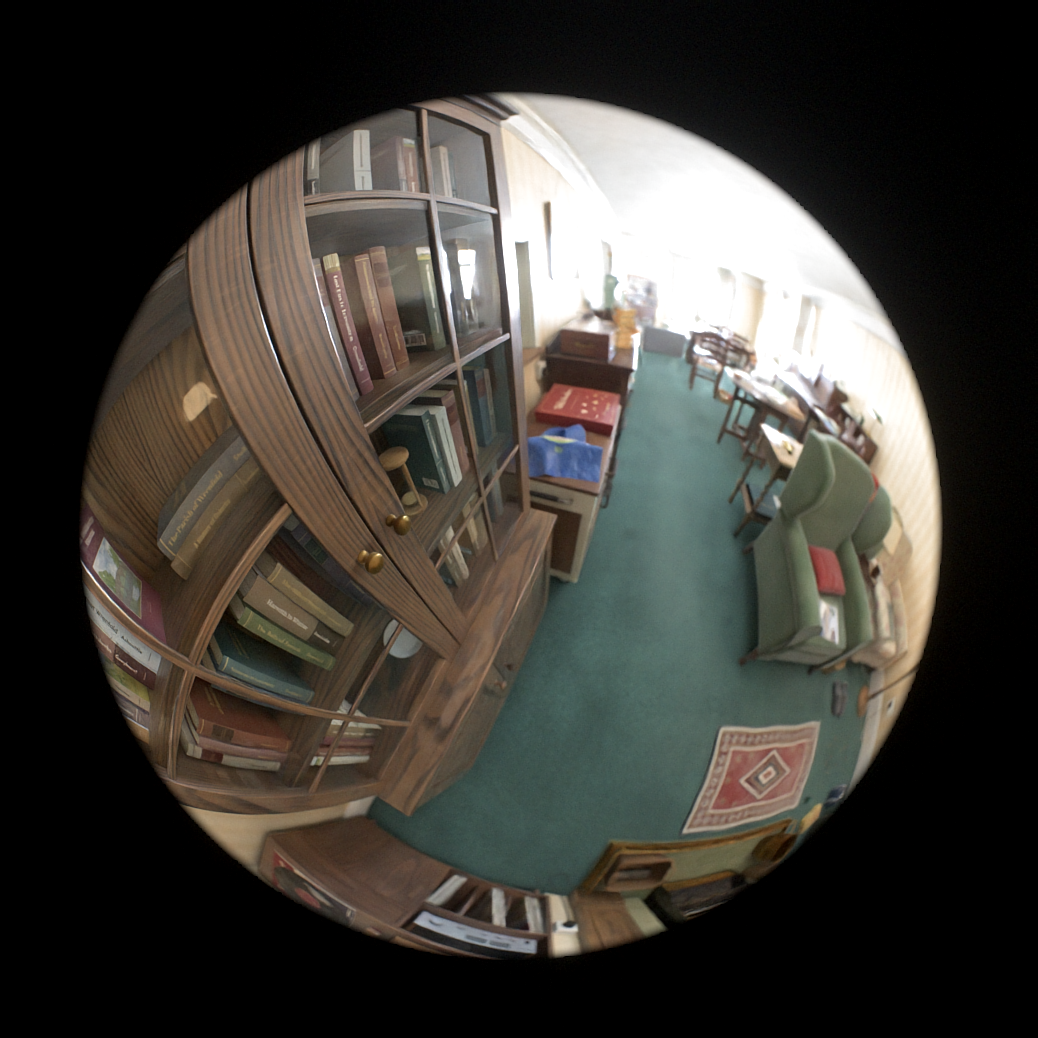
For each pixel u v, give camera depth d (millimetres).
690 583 1404
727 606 1270
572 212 1034
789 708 748
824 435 695
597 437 1090
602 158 510
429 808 767
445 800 804
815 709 637
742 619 1198
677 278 4146
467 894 350
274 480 157
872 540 515
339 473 219
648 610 1343
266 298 86
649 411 2644
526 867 531
